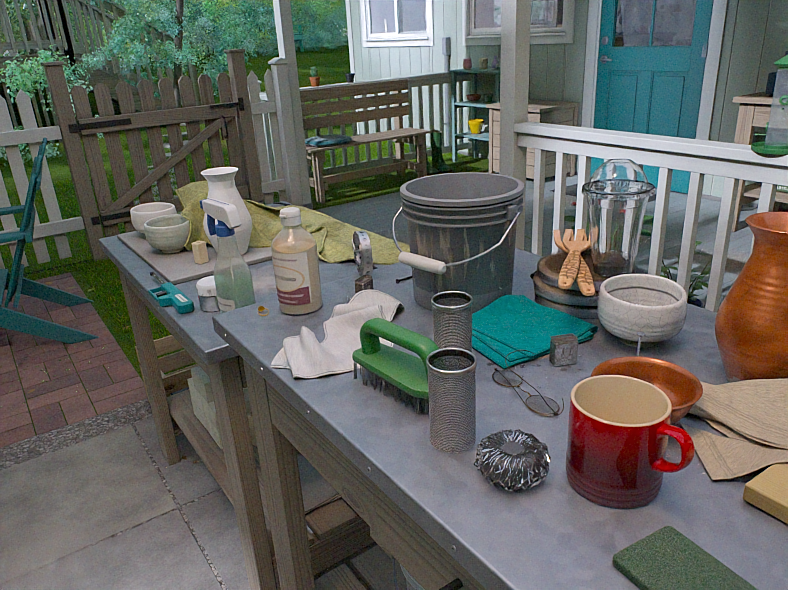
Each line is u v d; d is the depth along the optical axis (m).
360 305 0.987
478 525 0.571
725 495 0.588
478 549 0.544
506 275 0.986
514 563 0.528
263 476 1.146
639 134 2.381
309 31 15.343
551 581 0.509
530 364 0.833
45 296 3.323
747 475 0.612
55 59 7.383
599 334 0.900
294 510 1.107
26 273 3.961
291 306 1.012
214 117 4.237
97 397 2.496
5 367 2.776
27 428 2.320
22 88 7.040
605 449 0.559
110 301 3.430
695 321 0.921
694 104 4.549
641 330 0.817
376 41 7.491
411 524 0.685
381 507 0.739
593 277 0.946
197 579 1.625
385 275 1.163
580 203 2.653
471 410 0.660
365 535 1.565
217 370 1.219
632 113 4.982
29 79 7.154
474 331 0.915
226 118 4.286
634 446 0.550
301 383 0.820
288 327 0.979
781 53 3.996
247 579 1.616
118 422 2.325
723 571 0.498
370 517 0.787
